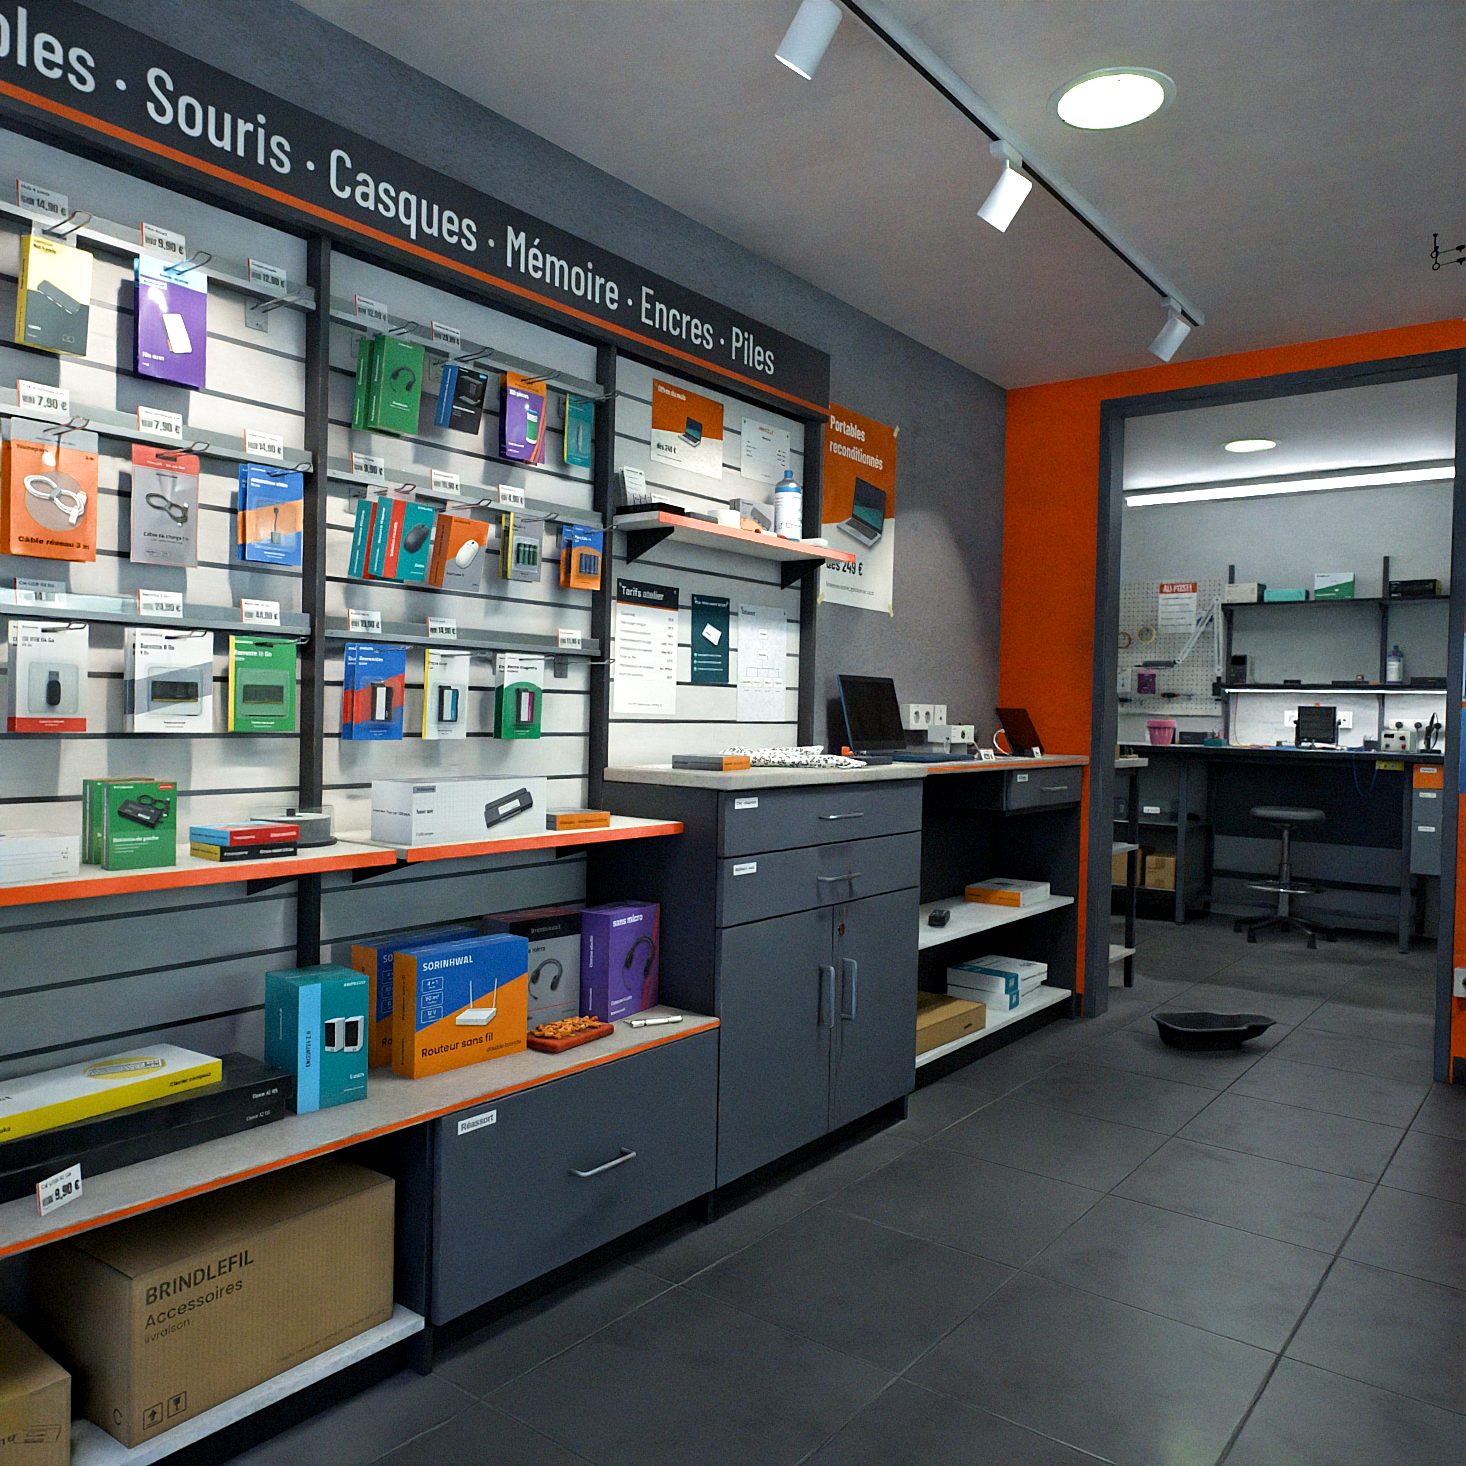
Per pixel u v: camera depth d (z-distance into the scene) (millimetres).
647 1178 2155
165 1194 1440
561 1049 2052
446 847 1896
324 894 2028
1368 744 5512
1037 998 3863
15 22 1547
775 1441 1649
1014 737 3786
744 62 2117
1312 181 2532
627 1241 2206
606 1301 2027
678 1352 1871
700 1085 2270
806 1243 2265
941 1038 3277
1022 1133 2889
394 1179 1827
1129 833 4480
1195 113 2259
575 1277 2098
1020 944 4101
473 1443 1629
